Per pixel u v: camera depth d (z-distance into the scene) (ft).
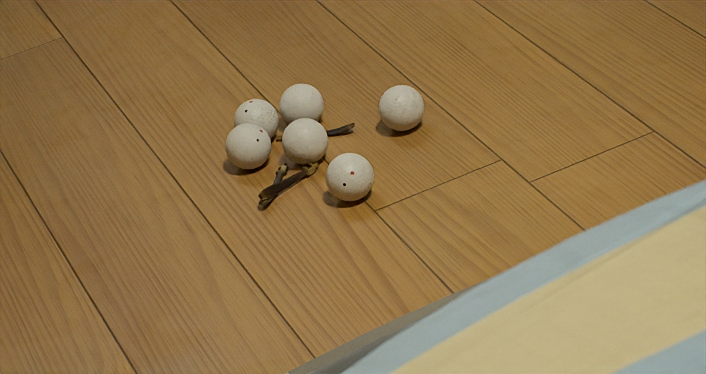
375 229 5.491
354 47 6.521
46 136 6.419
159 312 5.348
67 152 6.289
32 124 6.518
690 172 5.409
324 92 6.282
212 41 6.792
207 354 5.123
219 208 5.774
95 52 6.913
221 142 6.131
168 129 6.283
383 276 5.273
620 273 1.283
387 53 6.432
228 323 5.230
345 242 5.464
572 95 5.927
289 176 5.854
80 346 5.282
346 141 5.970
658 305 1.225
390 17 6.664
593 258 1.329
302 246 5.493
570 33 6.286
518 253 5.235
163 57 6.761
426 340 1.313
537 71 6.107
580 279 1.298
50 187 6.106
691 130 5.604
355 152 5.898
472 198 5.528
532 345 1.226
